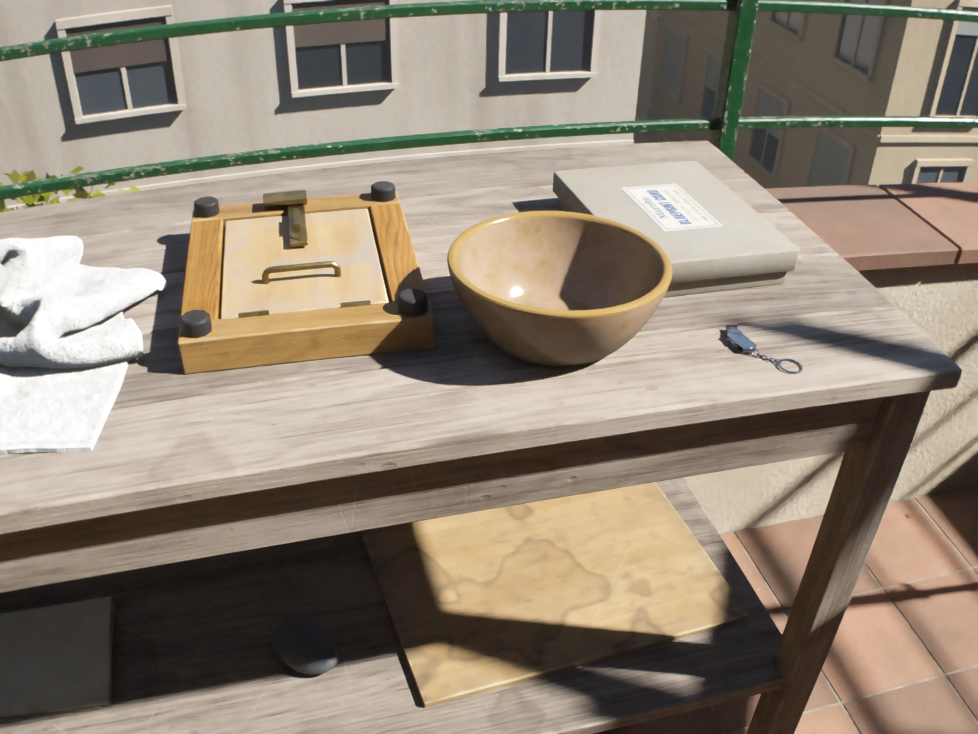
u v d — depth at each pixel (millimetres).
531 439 695
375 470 674
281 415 690
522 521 1228
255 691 1031
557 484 759
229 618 1105
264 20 1011
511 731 1007
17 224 921
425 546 1190
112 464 646
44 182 1062
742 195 1005
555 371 741
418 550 1184
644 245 762
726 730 1400
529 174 1020
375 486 709
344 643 1085
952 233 1416
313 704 1022
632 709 1032
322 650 1041
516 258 797
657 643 1095
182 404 697
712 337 787
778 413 773
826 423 797
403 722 1010
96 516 632
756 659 1087
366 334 736
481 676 1047
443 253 878
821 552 944
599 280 799
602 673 1067
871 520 892
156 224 917
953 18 1223
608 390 725
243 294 761
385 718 1013
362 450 664
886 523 1743
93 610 1088
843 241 1364
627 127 1227
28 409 680
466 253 756
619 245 783
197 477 638
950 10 1218
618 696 1044
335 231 846
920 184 1555
